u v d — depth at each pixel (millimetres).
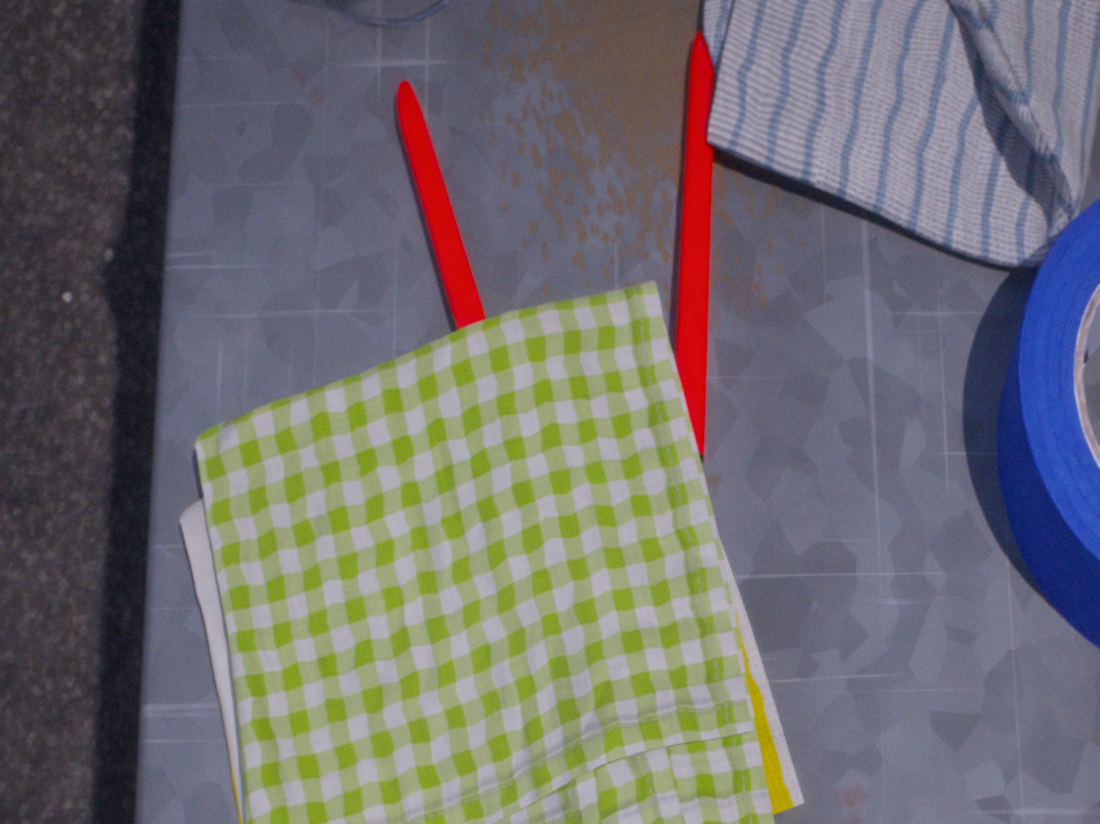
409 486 720
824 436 739
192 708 714
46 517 1661
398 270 753
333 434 719
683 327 736
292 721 701
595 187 762
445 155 764
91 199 1728
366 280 752
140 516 1662
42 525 1659
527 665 701
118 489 1667
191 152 764
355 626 712
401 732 703
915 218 752
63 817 1603
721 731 691
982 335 749
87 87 1753
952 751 713
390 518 719
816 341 748
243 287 751
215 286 751
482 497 714
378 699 706
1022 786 710
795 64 756
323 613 713
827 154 750
